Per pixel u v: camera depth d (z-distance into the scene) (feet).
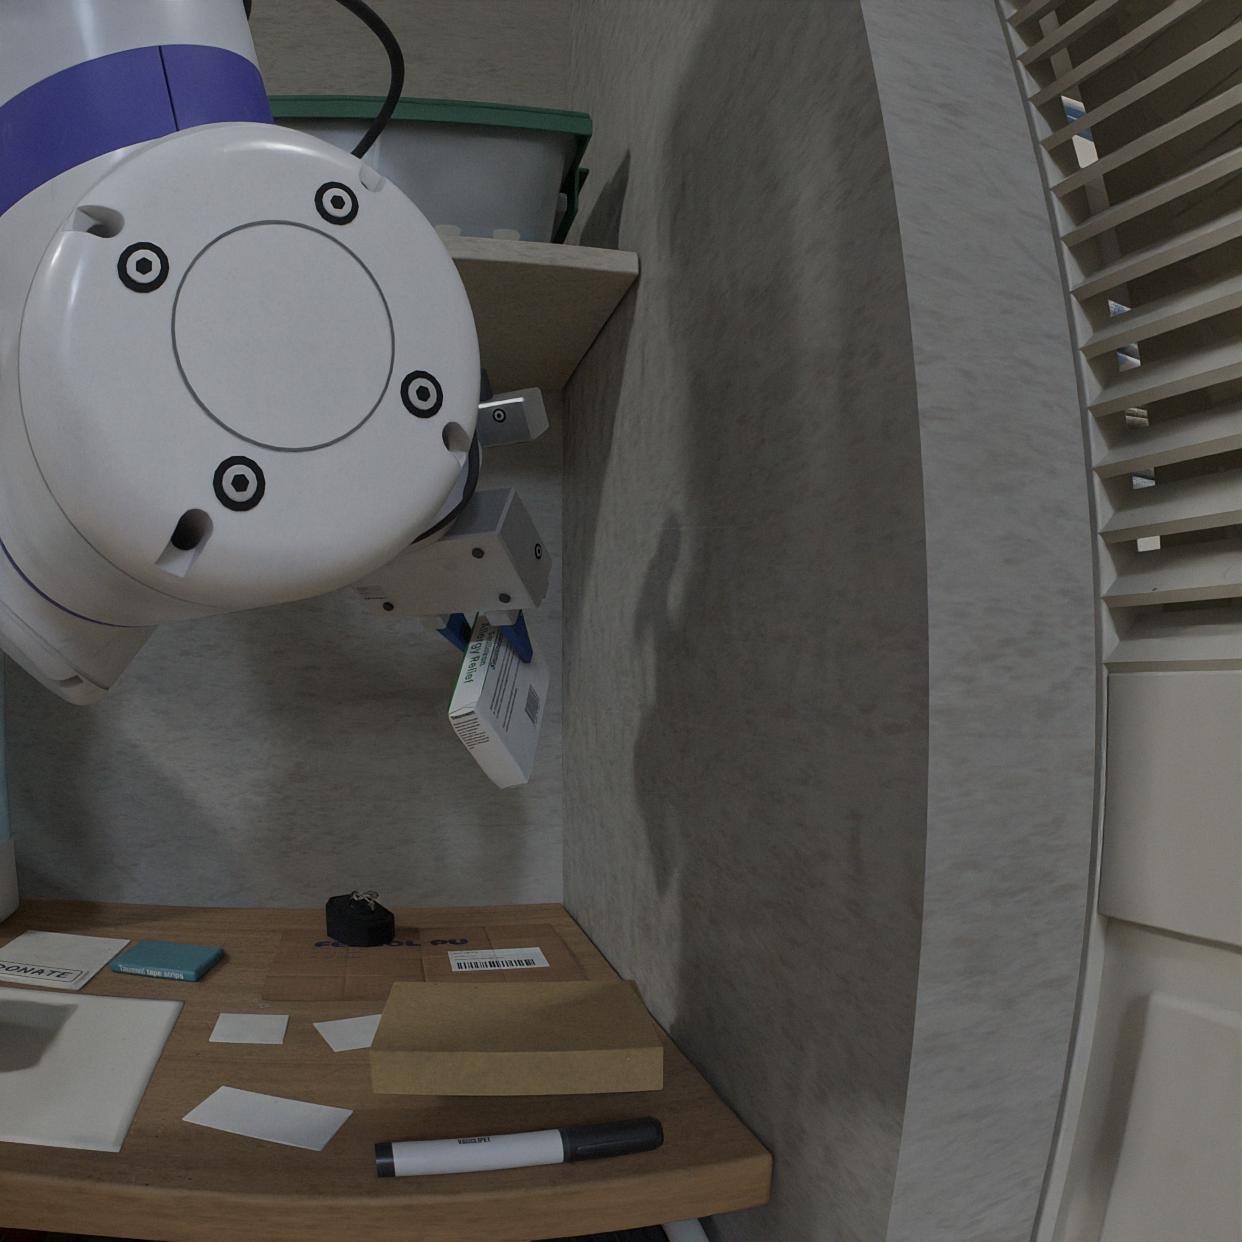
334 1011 1.795
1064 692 0.972
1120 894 0.995
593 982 1.616
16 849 2.419
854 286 1.063
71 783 2.485
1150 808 0.963
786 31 1.195
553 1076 1.282
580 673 2.623
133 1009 1.649
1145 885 0.957
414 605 1.568
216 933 2.293
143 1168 1.029
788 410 1.267
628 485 2.125
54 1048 1.371
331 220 0.514
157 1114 1.208
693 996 1.621
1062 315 1.007
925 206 0.961
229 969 2.003
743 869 1.411
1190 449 0.907
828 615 1.152
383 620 2.764
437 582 1.501
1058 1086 0.959
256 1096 1.334
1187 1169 0.814
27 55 0.453
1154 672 0.973
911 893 0.937
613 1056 1.293
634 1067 1.296
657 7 1.871
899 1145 0.899
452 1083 1.265
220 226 0.463
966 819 0.929
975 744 0.936
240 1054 1.510
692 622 1.675
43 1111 1.123
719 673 1.536
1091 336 1.078
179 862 2.563
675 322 1.776
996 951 0.935
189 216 0.448
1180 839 0.912
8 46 0.449
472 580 1.479
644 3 1.983
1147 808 0.967
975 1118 0.925
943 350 0.952
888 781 0.998
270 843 2.641
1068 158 1.105
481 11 2.932
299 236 0.500
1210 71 1.037
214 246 0.461
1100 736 1.049
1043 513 0.976
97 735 2.517
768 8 1.251
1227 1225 0.743
